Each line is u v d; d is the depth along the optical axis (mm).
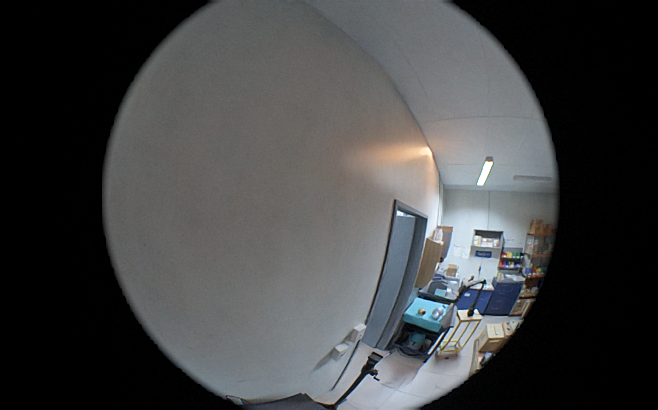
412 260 1467
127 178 80
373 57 674
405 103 1017
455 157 1623
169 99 131
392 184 759
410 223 1558
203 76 176
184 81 143
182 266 181
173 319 113
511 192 1643
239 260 279
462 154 1473
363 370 378
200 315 180
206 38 123
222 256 252
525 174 862
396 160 798
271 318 318
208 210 237
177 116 161
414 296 1668
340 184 490
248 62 246
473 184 2272
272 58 289
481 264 1997
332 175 465
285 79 330
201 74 170
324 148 440
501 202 1882
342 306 527
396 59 636
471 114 786
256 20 198
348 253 530
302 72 364
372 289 687
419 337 1140
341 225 499
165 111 133
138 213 109
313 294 424
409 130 1013
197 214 219
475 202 2493
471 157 1431
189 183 206
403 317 1312
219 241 251
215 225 247
